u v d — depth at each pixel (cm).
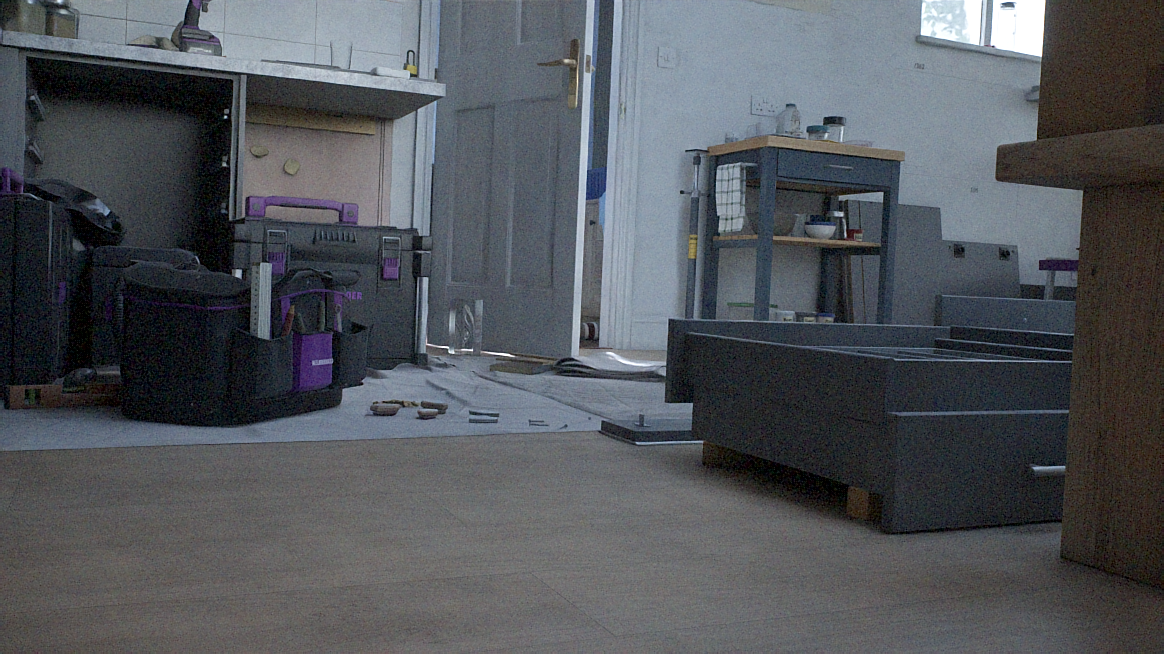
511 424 200.2
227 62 315.1
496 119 378.8
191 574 95.0
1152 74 98.2
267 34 376.9
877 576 104.6
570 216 351.1
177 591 89.9
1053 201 543.4
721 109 457.8
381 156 397.4
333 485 137.1
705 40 452.6
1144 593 102.7
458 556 105.2
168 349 180.6
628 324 442.5
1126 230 108.9
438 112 403.4
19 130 296.8
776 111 468.7
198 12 321.0
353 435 176.0
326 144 388.6
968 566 110.1
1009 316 206.5
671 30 445.5
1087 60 104.8
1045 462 132.3
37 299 200.7
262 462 150.9
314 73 325.8
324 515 120.1
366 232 295.1
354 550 105.7
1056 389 140.2
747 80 462.5
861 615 91.7
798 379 144.1
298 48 381.7
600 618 87.8
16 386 190.2
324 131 388.1
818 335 183.6
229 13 371.2
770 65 467.1
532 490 139.6
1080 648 85.5
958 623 90.7
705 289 453.7
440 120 402.5
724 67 457.3
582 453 171.3
